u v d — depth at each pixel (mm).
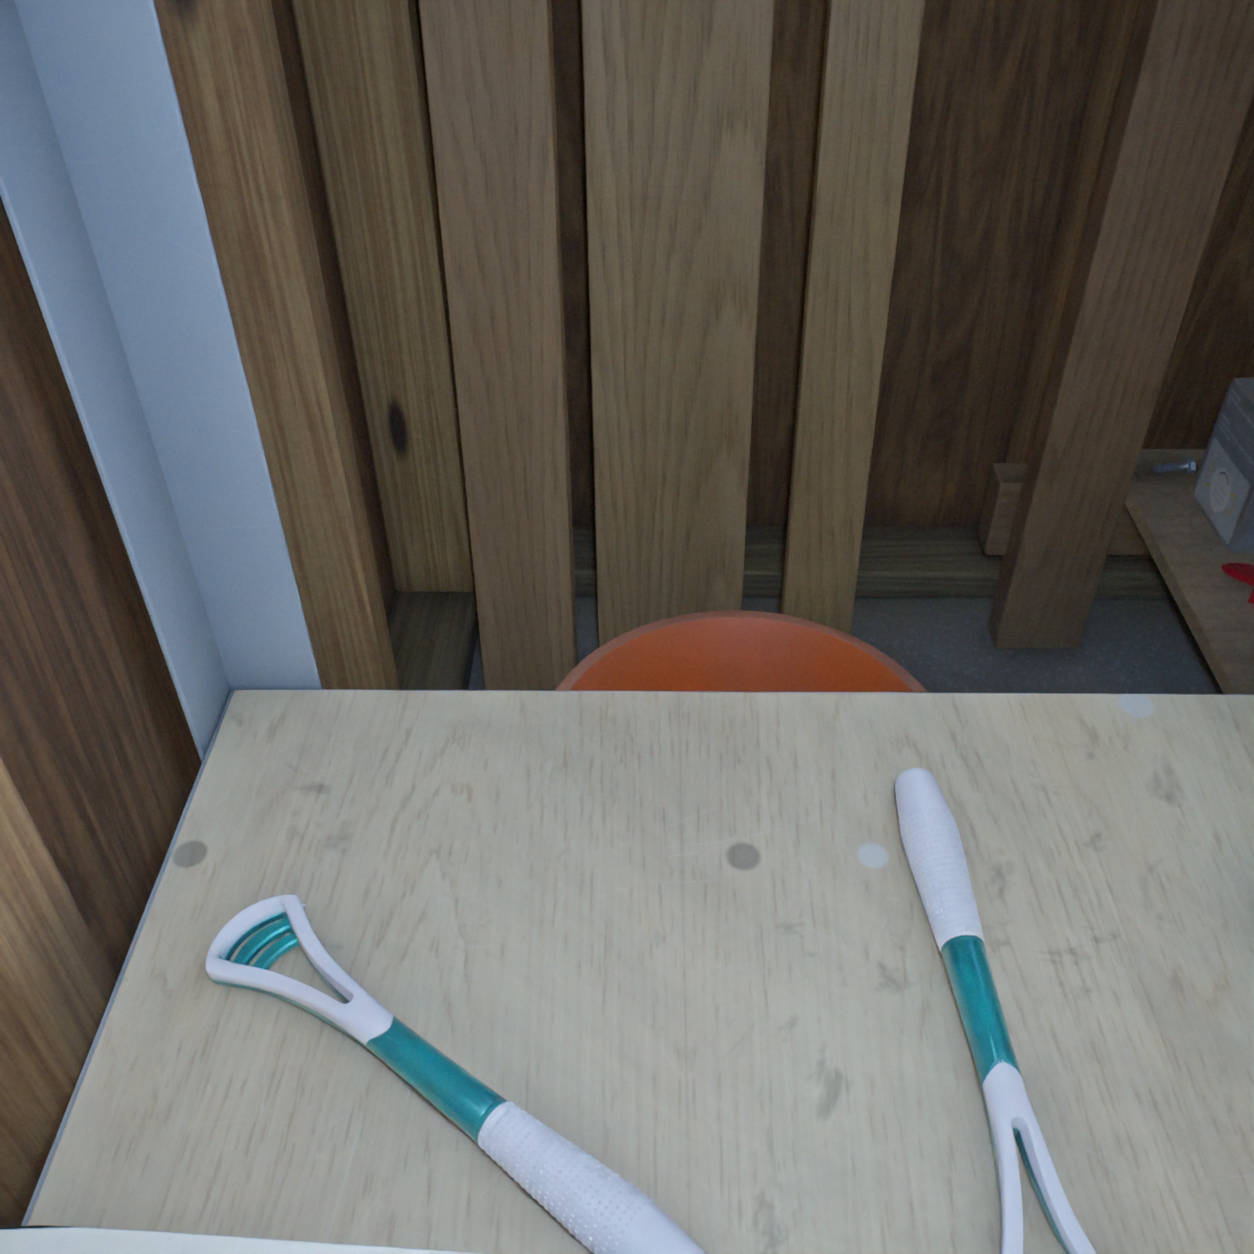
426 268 1043
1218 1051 344
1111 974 364
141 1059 347
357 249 1033
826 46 829
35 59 318
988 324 1205
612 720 450
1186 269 984
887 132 855
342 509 739
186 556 424
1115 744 437
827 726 446
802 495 1022
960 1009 345
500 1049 348
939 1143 325
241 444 396
